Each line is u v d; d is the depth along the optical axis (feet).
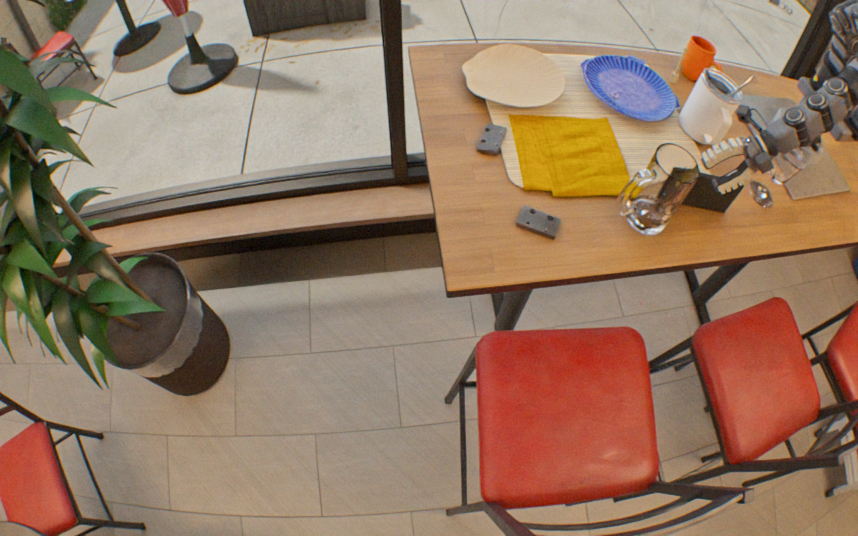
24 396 5.218
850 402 2.371
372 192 5.563
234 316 5.922
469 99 2.888
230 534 4.622
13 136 1.932
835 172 2.717
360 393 5.481
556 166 2.596
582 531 4.648
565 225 2.449
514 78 2.944
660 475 3.823
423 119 2.802
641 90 2.929
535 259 2.356
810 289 6.007
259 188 5.458
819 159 2.769
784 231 2.454
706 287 5.508
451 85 2.953
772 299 3.271
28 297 2.585
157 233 5.356
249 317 5.917
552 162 2.610
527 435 2.840
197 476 4.937
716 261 2.365
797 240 2.424
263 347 5.732
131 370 4.134
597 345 3.123
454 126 2.773
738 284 6.075
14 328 5.747
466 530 4.721
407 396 5.462
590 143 2.687
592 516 4.724
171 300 4.589
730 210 2.517
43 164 2.290
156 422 5.225
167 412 5.296
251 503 4.825
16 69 1.582
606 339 3.146
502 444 2.835
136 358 4.280
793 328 3.120
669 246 2.392
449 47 3.159
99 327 3.377
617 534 1.723
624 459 2.738
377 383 5.539
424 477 5.020
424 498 4.905
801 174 2.667
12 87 1.569
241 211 5.472
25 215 2.151
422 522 4.774
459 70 3.029
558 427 2.853
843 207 2.583
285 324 5.876
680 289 6.053
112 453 4.975
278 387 5.500
